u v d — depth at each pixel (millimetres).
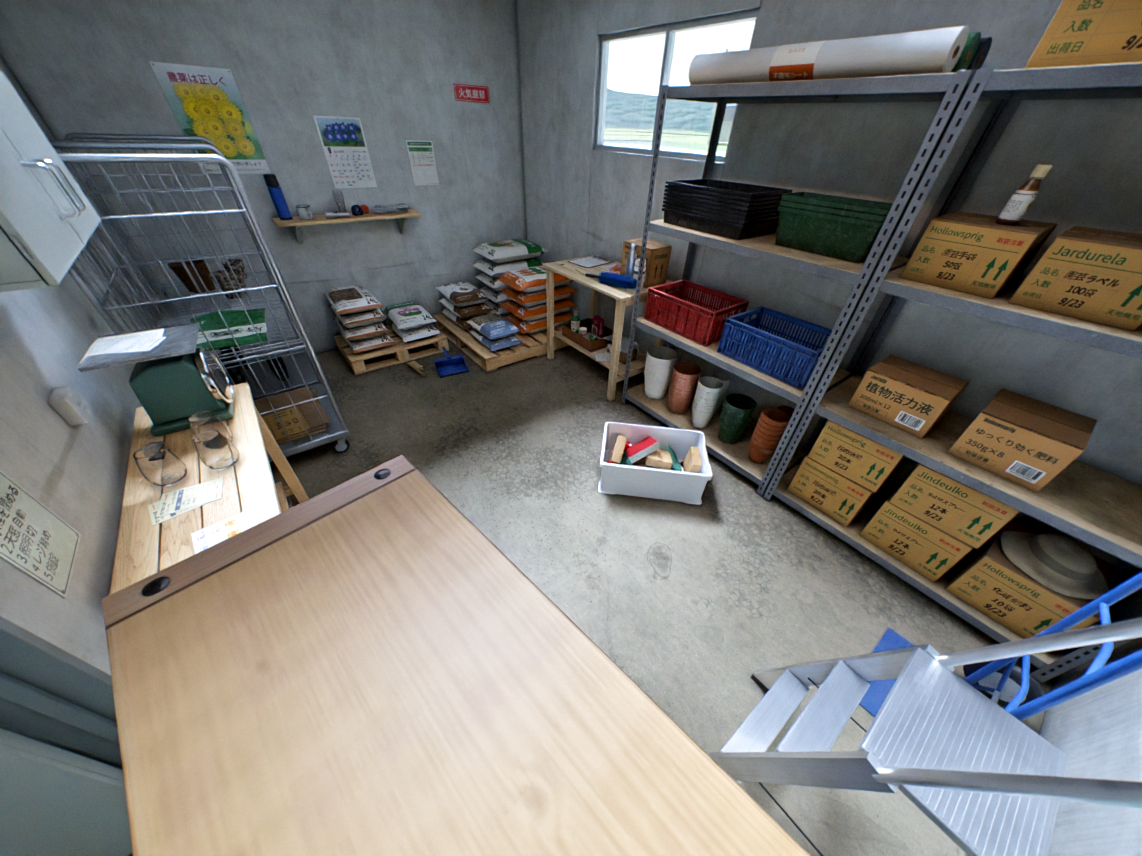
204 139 2320
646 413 2882
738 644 1608
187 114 2349
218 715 435
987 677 1451
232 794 386
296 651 489
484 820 377
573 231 3444
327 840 364
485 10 2935
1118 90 1224
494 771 406
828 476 1954
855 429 1730
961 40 1198
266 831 367
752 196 1781
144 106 2247
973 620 1642
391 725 433
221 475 1263
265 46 2398
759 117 2016
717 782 405
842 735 1380
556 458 2459
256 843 361
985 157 1472
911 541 1762
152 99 2251
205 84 2334
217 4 2223
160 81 2236
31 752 804
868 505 2105
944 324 1745
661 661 1546
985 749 760
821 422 2309
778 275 2220
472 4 2874
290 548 603
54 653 769
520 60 3203
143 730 423
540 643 506
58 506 955
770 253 1742
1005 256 1267
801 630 1663
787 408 2359
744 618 1694
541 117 3248
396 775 401
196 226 2485
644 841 370
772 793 1252
